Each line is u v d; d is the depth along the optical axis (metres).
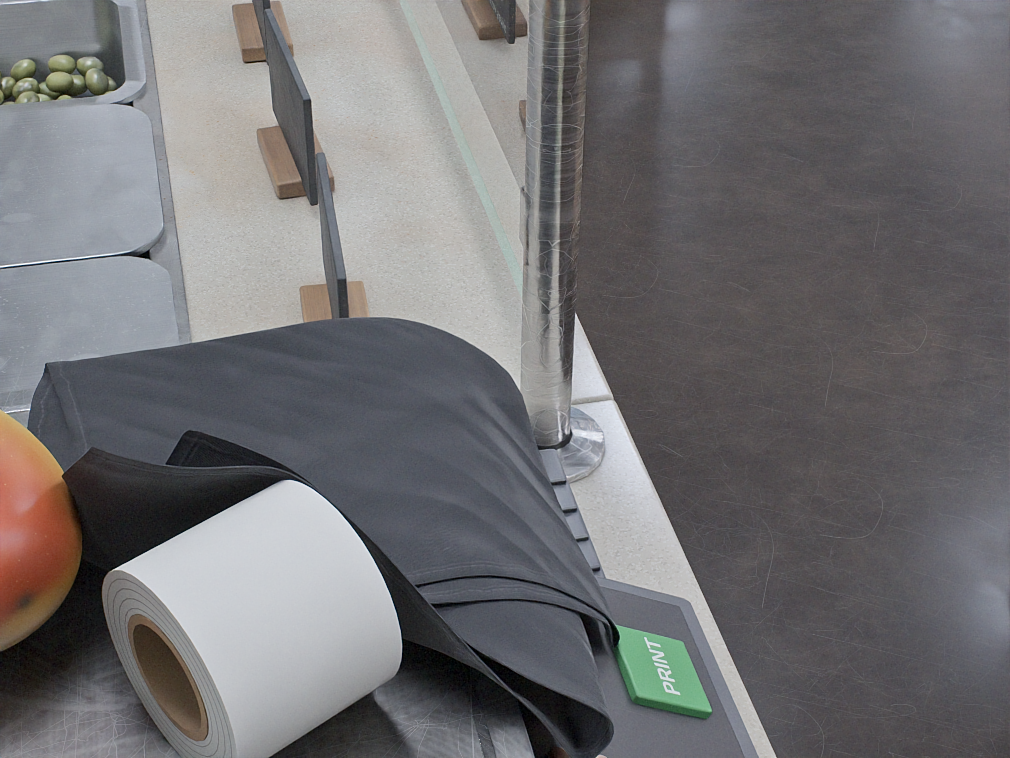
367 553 0.481
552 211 0.704
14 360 0.838
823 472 2.154
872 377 2.315
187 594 0.459
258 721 0.461
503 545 0.577
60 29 1.186
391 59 1.122
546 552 0.592
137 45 1.119
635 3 3.261
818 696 1.852
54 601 0.515
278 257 0.930
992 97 2.965
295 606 0.467
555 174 0.693
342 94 1.082
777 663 1.890
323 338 0.659
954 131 2.867
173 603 0.456
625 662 0.594
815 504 2.105
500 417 0.659
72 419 0.623
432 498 0.587
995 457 2.181
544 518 0.618
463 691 0.523
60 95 1.178
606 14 3.221
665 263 2.536
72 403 0.629
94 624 0.545
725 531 2.063
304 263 0.926
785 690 1.859
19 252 0.915
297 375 0.644
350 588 0.476
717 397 2.276
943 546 2.046
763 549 2.038
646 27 3.177
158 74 1.101
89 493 0.512
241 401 0.631
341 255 0.793
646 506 0.769
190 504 0.519
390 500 0.587
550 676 0.526
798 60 3.074
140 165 0.991
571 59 0.661
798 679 1.872
